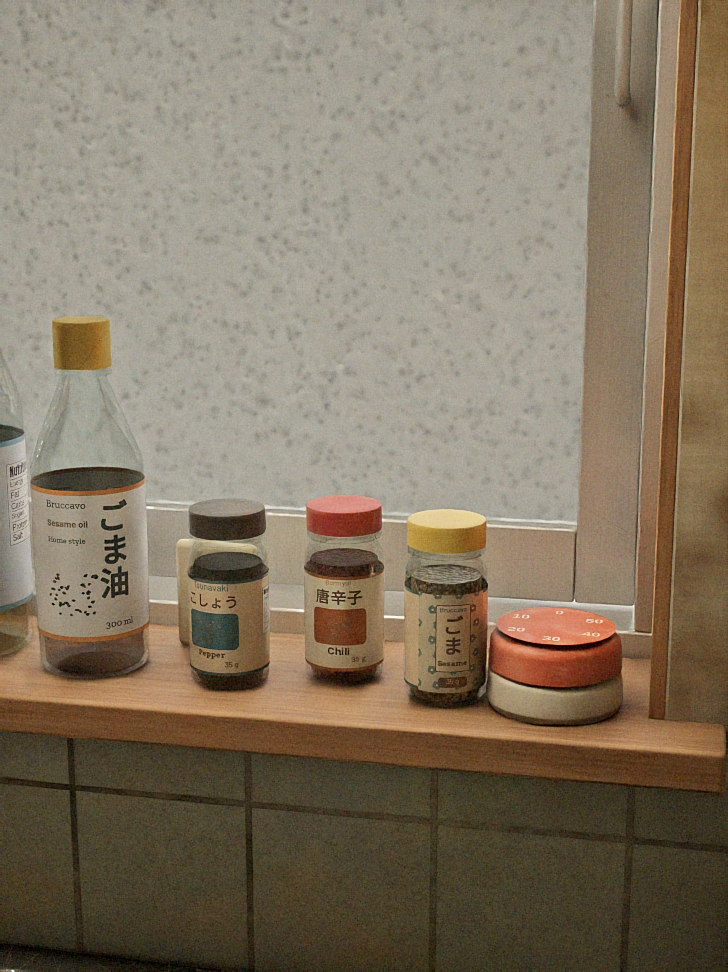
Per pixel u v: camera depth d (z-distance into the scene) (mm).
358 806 790
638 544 829
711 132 684
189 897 824
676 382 712
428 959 801
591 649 740
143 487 806
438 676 759
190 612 790
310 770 792
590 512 871
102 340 783
